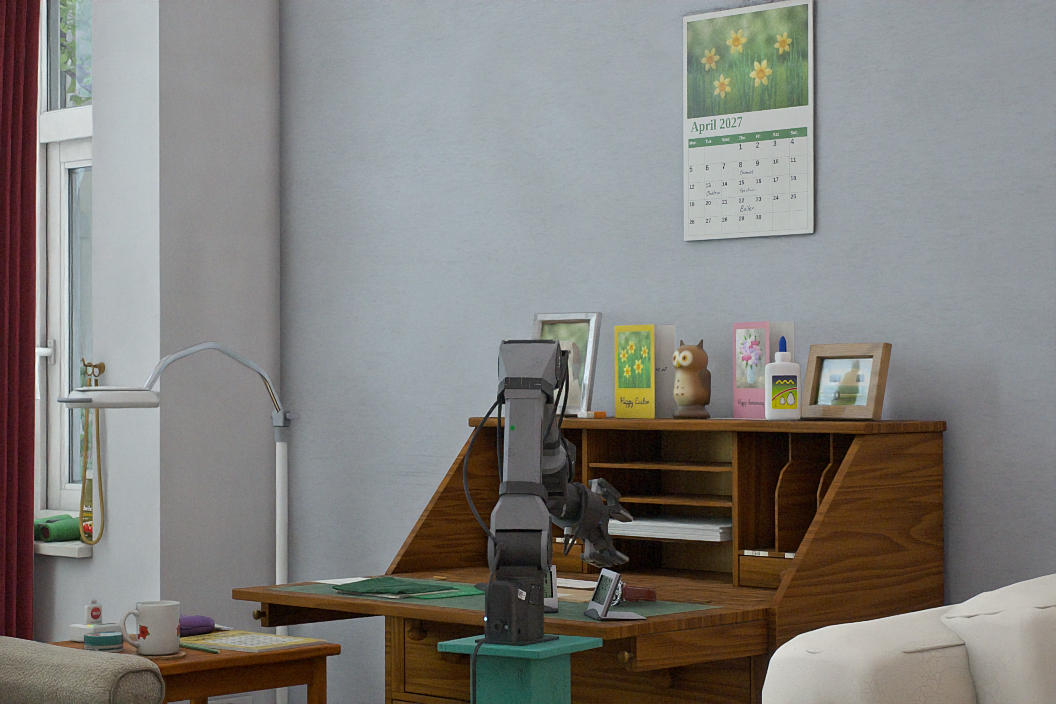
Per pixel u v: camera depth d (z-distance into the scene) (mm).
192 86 4785
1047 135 3574
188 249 4772
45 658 3850
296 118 4914
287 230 4934
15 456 4935
